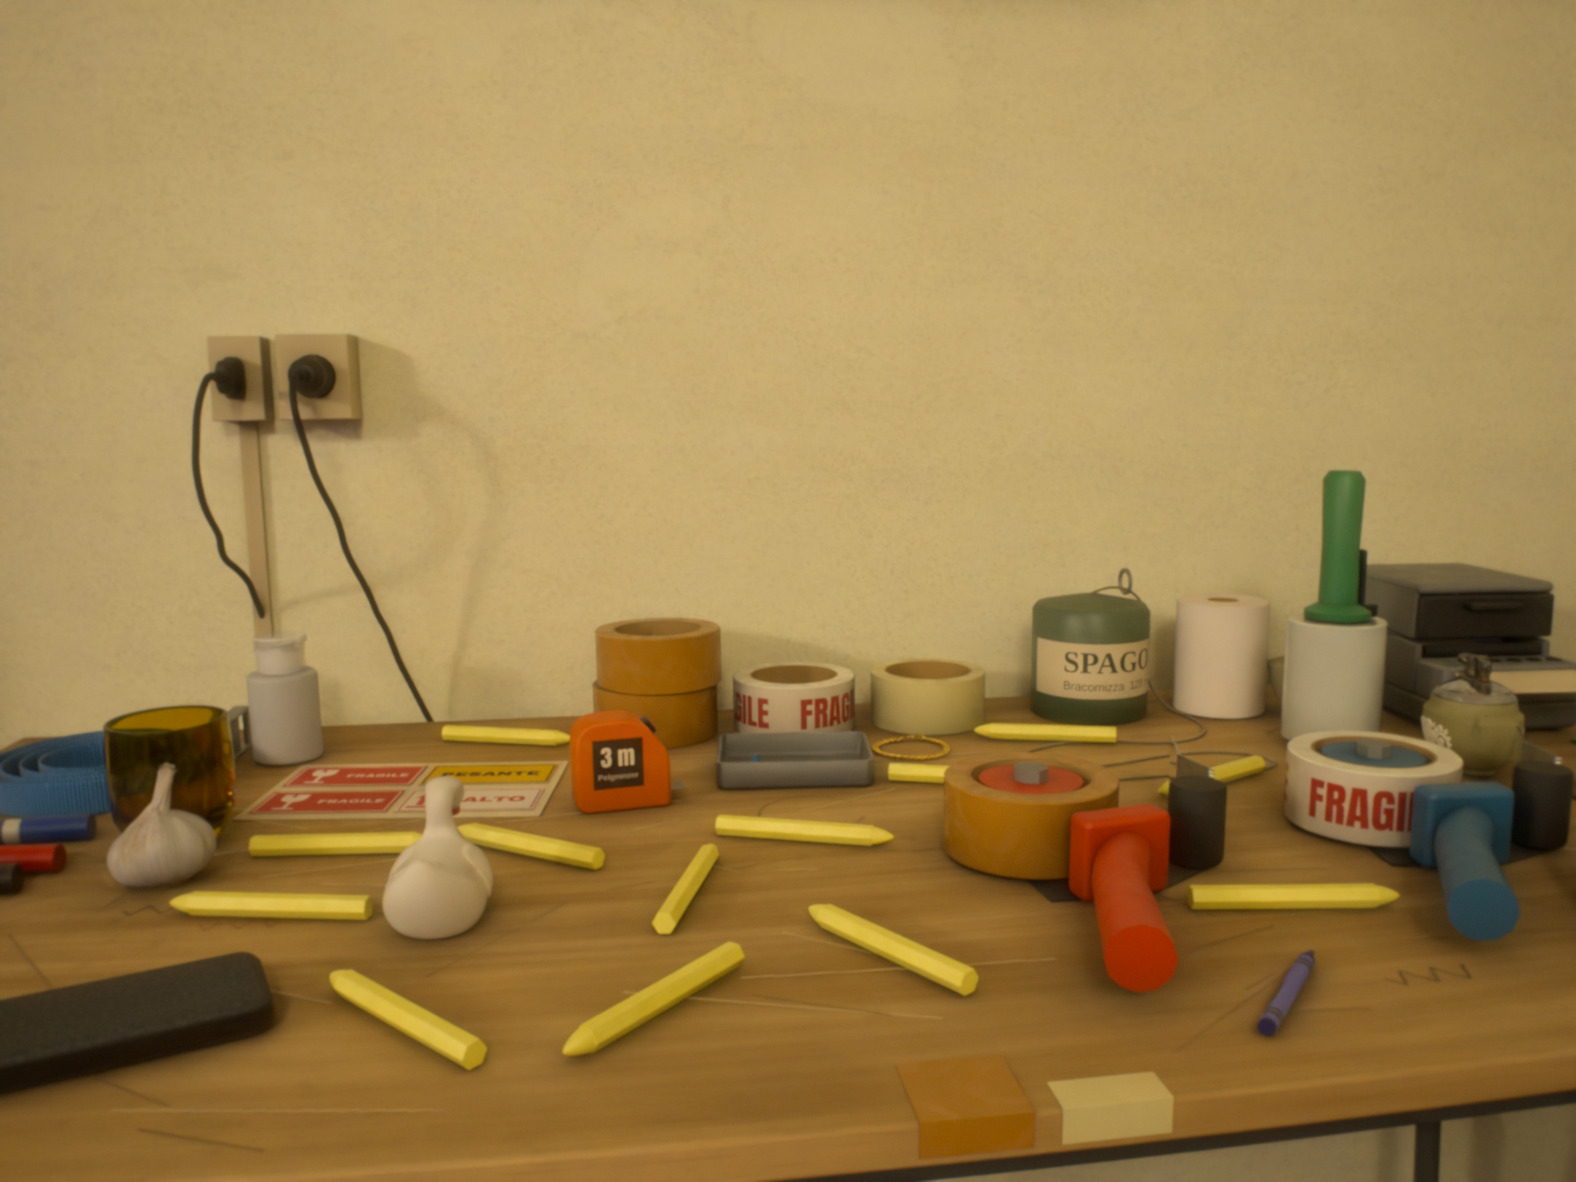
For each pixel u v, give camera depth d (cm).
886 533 117.4
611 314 110.8
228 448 107.9
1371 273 120.3
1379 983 58.2
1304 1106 49.8
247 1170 44.4
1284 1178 134.9
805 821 79.4
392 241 107.2
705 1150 46.3
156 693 110.1
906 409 115.8
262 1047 53.4
